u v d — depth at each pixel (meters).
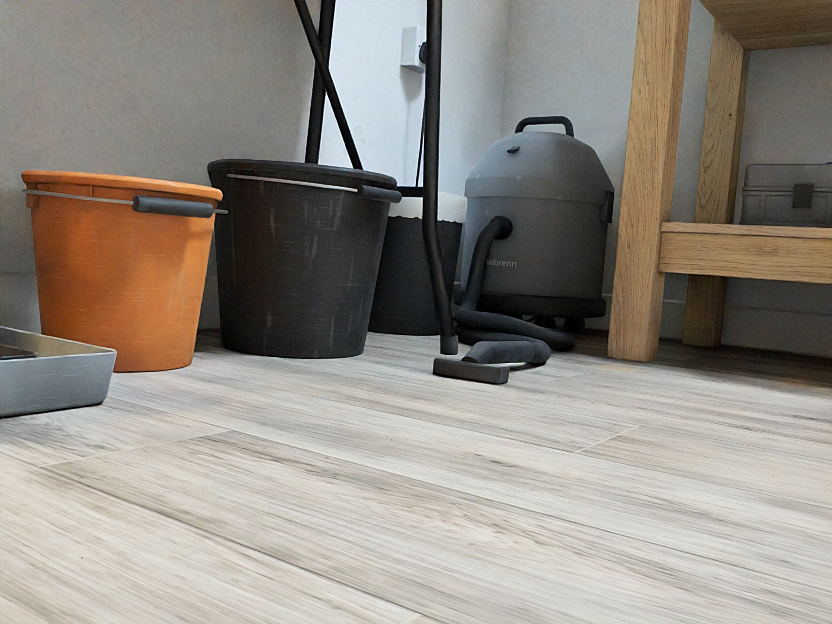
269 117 1.447
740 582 0.411
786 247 1.249
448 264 1.556
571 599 0.375
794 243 1.242
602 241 1.757
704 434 0.787
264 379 0.920
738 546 0.465
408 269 1.510
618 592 0.387
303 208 1.067
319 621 0.334
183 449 0.590
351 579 0.379
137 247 0.873
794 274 1.243
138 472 0.525
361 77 1.650
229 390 0.836
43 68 1.089
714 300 1.743
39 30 1.079
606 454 0.672
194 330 0.969
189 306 0.941
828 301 1.709
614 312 1.389
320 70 1.205
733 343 1.812
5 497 0.458
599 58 1.990
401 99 1.772
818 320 1.711
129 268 0.873
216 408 0.742
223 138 1.363
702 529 0.492
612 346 1.392
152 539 0.411
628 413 0.871
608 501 0.537
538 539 0.453
